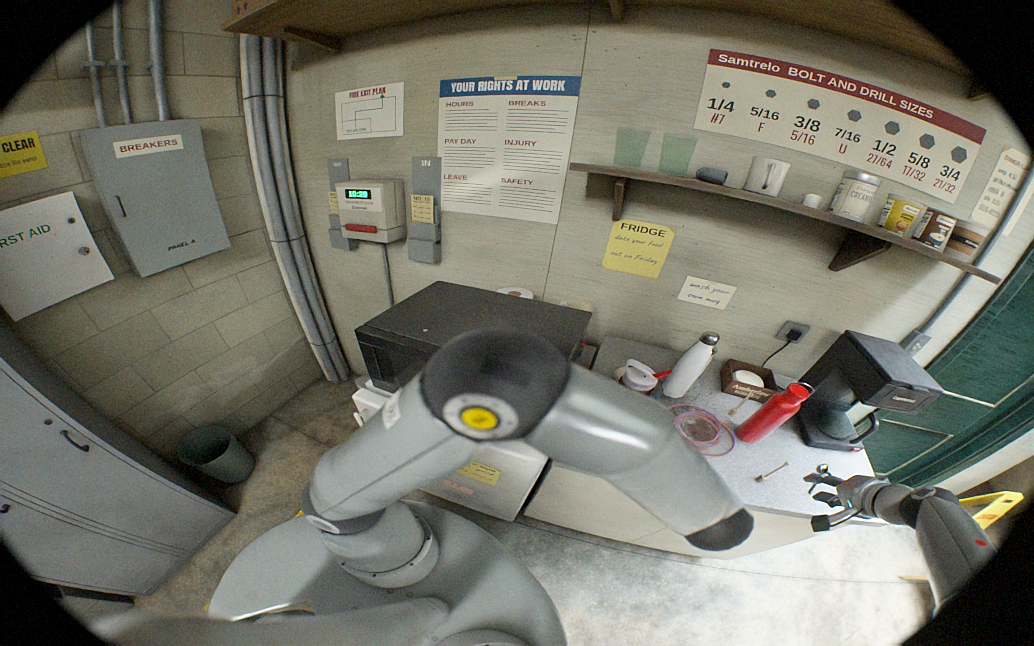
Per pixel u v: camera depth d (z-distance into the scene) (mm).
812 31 330
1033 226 293
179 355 1056
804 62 393
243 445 1393
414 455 200
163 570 661
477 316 794
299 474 1304
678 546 892
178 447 1096
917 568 667
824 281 706
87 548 429
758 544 714
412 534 375
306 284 1425
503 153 832
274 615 274
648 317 1011
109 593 473
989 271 429
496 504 1046
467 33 604
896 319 653
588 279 1007
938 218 392
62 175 461
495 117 764
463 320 773
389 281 1323
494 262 1094
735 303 864
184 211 825
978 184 343
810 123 485
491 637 269
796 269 725
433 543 401
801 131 508
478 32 596
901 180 455
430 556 381
